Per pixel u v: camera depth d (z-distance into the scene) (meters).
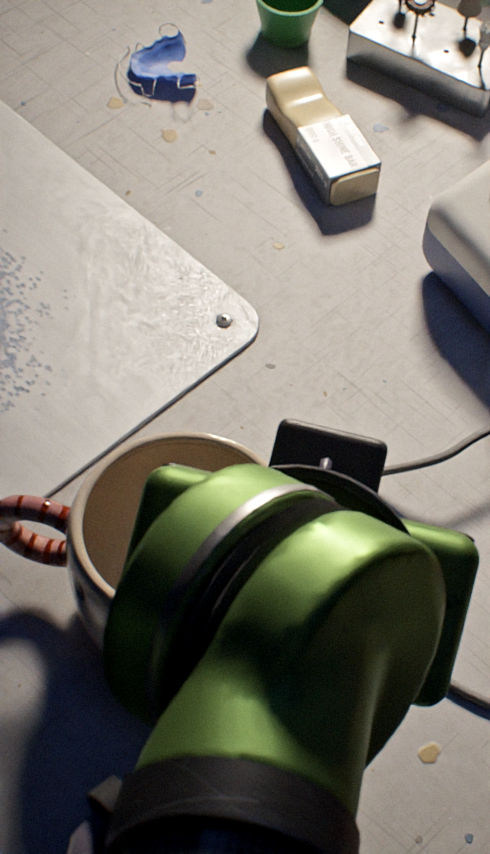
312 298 0.763
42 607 0.653
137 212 0.781
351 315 0.759
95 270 0.757
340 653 0.290
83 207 0.779
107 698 0.632
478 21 0.860
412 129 0.837
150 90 0.835
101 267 0.758
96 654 0.643
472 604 0.674
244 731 0.272
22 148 0.798
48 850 0.594
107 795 0.278
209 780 0.264
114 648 0.301
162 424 0.712
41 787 0.608
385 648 0.307
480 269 0.729
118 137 0.813
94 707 0.630
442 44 0.846
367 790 0.621
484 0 0.904
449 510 0.700
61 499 0.684
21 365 0.720
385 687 0.314
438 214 0.741
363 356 0.745
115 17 0.866
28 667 0.637
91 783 0.611
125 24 0.863
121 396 0.715
